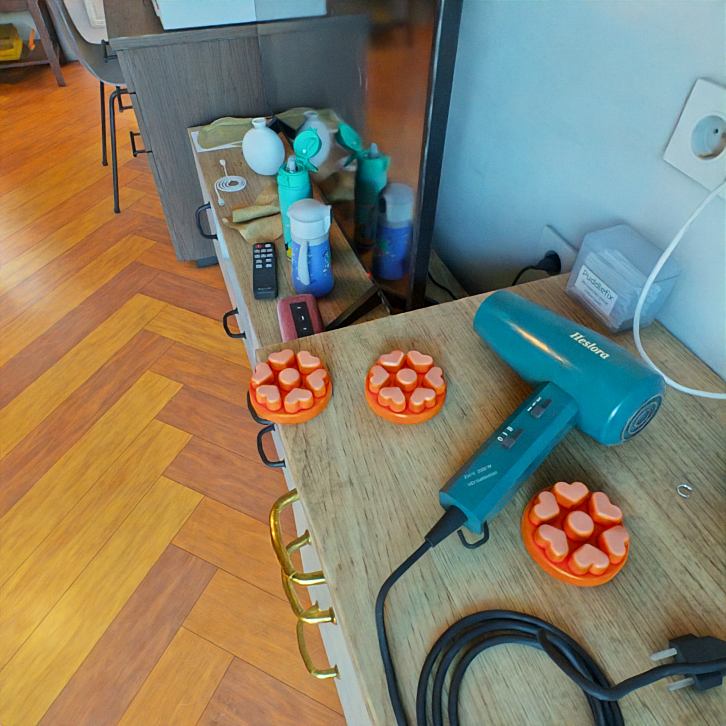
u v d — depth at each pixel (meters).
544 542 0.421
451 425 0.523
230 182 1.308
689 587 0.419
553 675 0.376
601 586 0.419
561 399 0.477
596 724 0.350
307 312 0.884
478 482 0.433
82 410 1.476
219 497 1.301
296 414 0.515
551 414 0.467
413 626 0.397
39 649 1.068
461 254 1.065
